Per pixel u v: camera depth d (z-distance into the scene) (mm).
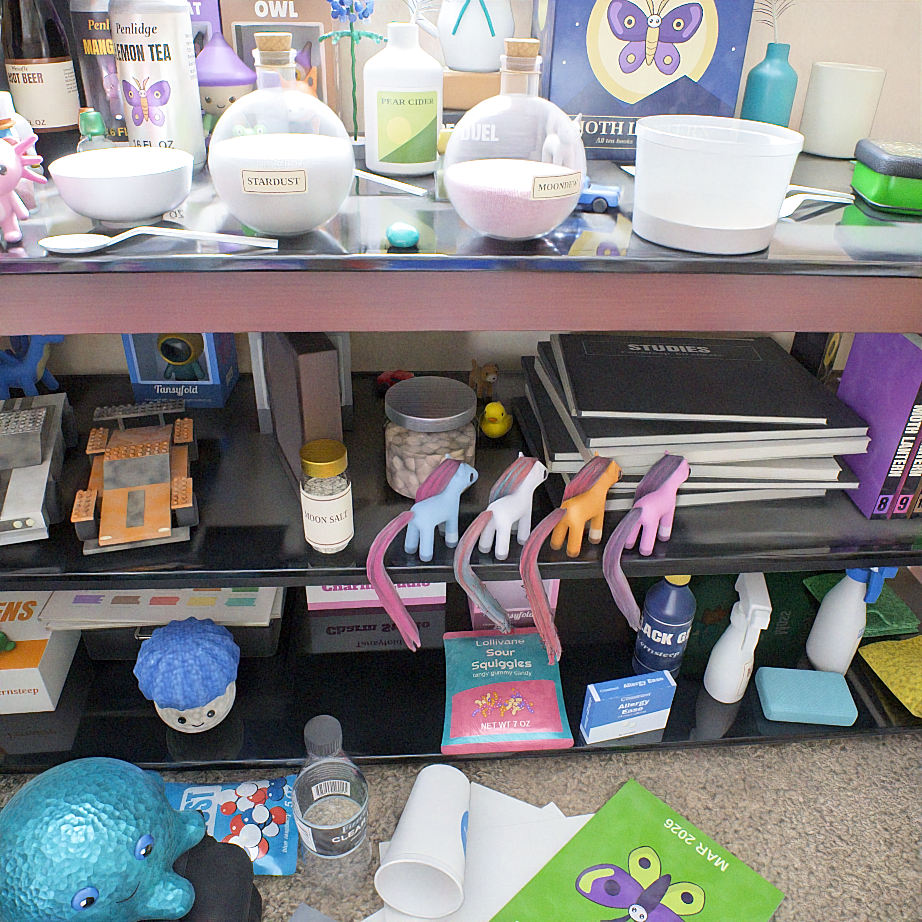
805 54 908
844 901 776
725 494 810
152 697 817
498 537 714
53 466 775
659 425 771
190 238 528
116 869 576
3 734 862
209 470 839
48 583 708
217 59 706
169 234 500
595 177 726
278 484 820
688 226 523
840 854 821
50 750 848
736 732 900
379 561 685
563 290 580
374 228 558
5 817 588
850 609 923
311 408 681
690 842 825
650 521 716
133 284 552
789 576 1143
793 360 916
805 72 919
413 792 816
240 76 712
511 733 865
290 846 798
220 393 948
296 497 801
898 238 589
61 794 593
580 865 801
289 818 825
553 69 748
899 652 979
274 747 866
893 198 649
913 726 912
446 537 735
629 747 885
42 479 739
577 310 590
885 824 852
